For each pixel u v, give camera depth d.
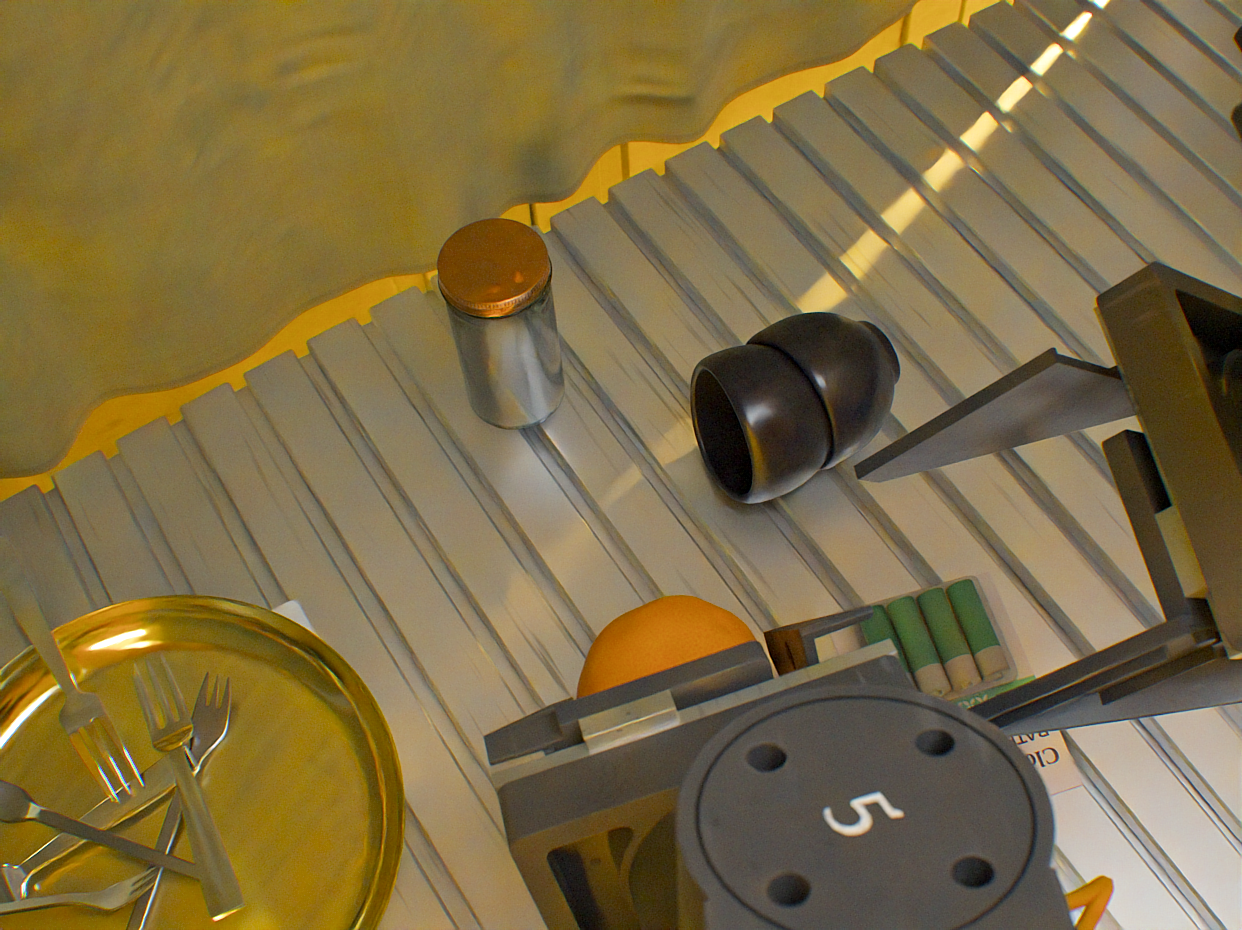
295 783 0.653
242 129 0.665
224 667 0.683
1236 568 0.333
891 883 0.216
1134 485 0.359
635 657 0.429
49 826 0.644
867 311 0.794
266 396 0.763
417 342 0.778
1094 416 0.417
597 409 0.767
